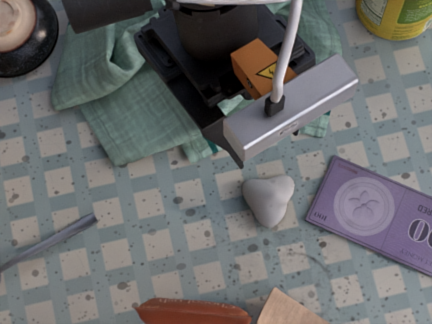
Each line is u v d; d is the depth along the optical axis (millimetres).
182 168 810
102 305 779
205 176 807
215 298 776
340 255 783
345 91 584
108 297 780
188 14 592
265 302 748
